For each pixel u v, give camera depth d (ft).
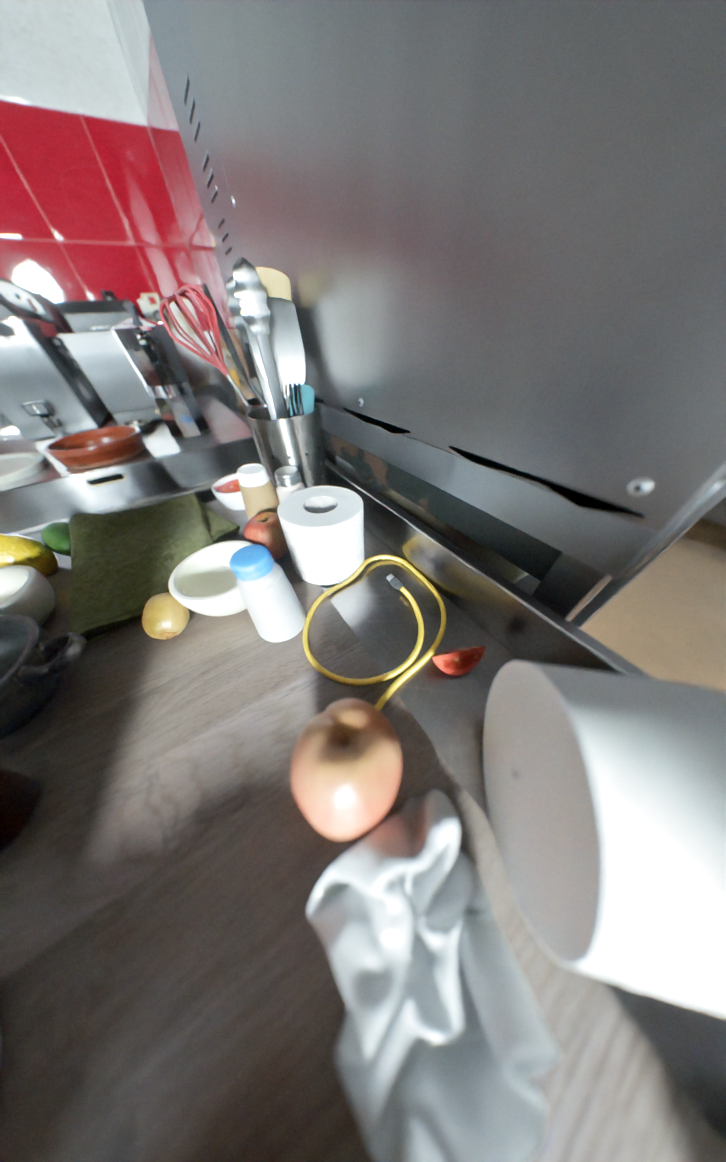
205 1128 0.375
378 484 2.304
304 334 1.334
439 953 0.425
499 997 0.373
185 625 0.966
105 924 0.511
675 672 3.478
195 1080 0.400
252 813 0.621
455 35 0.467
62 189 2.221
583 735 0.346
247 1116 0.380
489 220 0.536
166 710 0.799
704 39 0.304
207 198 1.647
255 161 1.087
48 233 2.304
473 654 0.822
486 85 0.462
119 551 1.229
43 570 1.234
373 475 1.461
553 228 0.467
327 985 0.454
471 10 0.440
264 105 0.916
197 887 0.541
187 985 0.459
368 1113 0.336
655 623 4.025
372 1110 0.338
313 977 0.460
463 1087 0.364
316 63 0.699
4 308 1.927
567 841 0.346
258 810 0.624
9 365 1.807
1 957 0.487
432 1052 0.403
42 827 0.617
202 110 1.274
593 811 0.309
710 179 0.336
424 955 0.454
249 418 1.208
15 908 0.529
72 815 0.631
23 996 0.457
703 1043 0.409
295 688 0.831
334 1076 0.398
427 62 0.514
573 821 0.340
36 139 2.049
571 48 0.378
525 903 0.424
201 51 1.083
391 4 0.522
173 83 1.416
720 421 0.406
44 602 1.017
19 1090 0.398
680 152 0.344
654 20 0.323
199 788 0.659
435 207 0.608
